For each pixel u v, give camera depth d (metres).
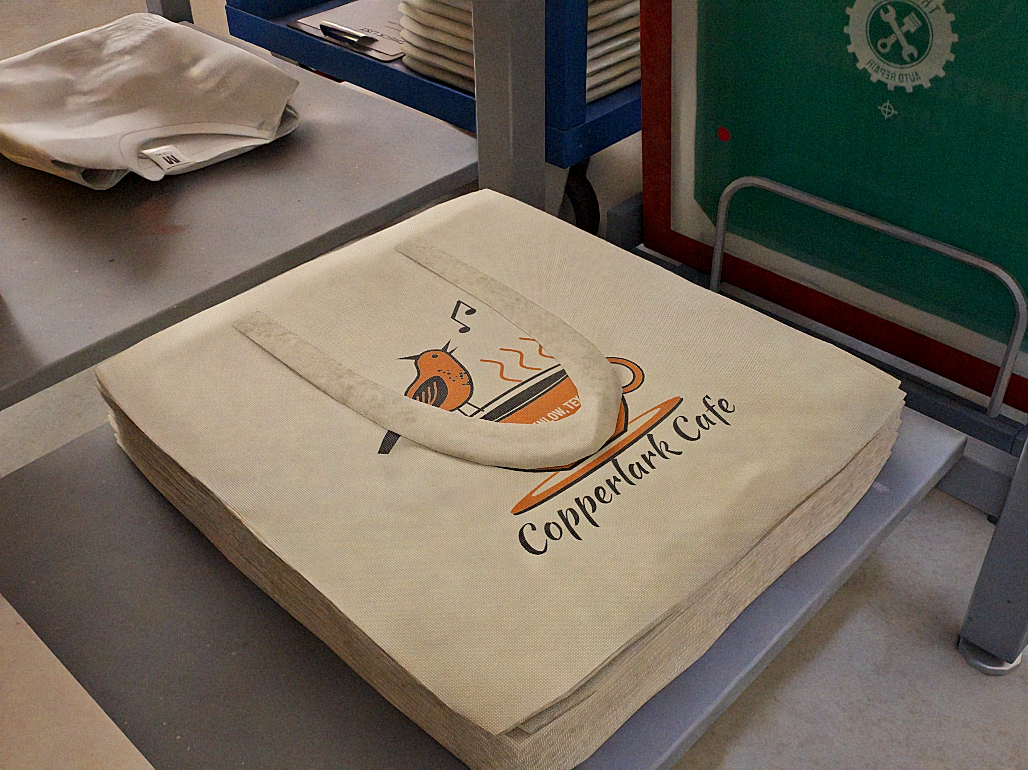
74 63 1.227
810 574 0.665
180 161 1.101
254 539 0.638
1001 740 0.797
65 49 1.238
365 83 1.383
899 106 0.863
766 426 0.681
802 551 0.670
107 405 0.748
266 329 0.772
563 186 1.271
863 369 0.727
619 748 0.571
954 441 0.760
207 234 1.011
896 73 0.849
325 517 0.624
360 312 0.792
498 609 0.569
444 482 0.646
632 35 1.332
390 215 1.060
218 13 2.097
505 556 0.598
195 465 0.663
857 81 0.878
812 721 0.813
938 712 0.817
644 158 1.097
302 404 0.707
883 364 0.999
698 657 0.613
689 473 0.648
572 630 0.557
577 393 0.711
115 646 0.630
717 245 1.065
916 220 0.910
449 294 0.809
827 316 1.039
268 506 0.633
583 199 1.273
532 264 0.840
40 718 0.491
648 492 0.636
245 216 1.037
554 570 0.590
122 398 0.716
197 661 0.621
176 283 0.944
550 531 0.613
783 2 0.886
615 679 0.547
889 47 0.841
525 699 0.524
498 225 0.890
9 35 2.026
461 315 0.786
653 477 0.646
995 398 0.924
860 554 0.681
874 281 0.977
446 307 0.795
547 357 0.744
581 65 1.152
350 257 0.853
